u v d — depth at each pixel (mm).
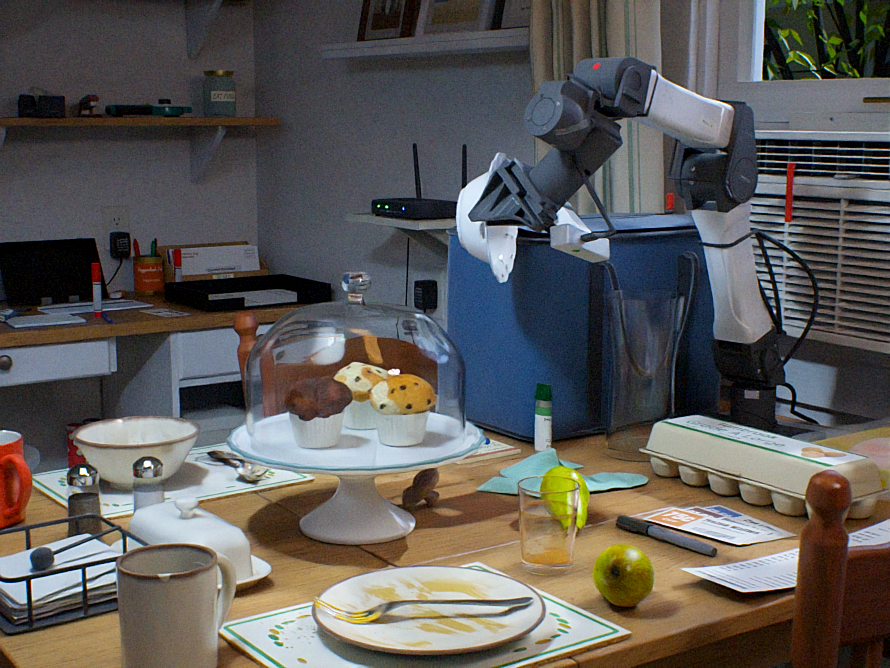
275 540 1451
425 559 1389
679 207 2250
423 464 1363
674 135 1685
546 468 1698
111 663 1128
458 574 1285
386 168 3048
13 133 3223
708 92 2210
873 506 1522
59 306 3139
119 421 1710
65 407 3391
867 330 1873
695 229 1982
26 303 3154
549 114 1503
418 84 2908
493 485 1657
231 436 1467
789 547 1429
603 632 1181
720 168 1709
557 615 1221
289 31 3373
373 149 3088
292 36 3362
